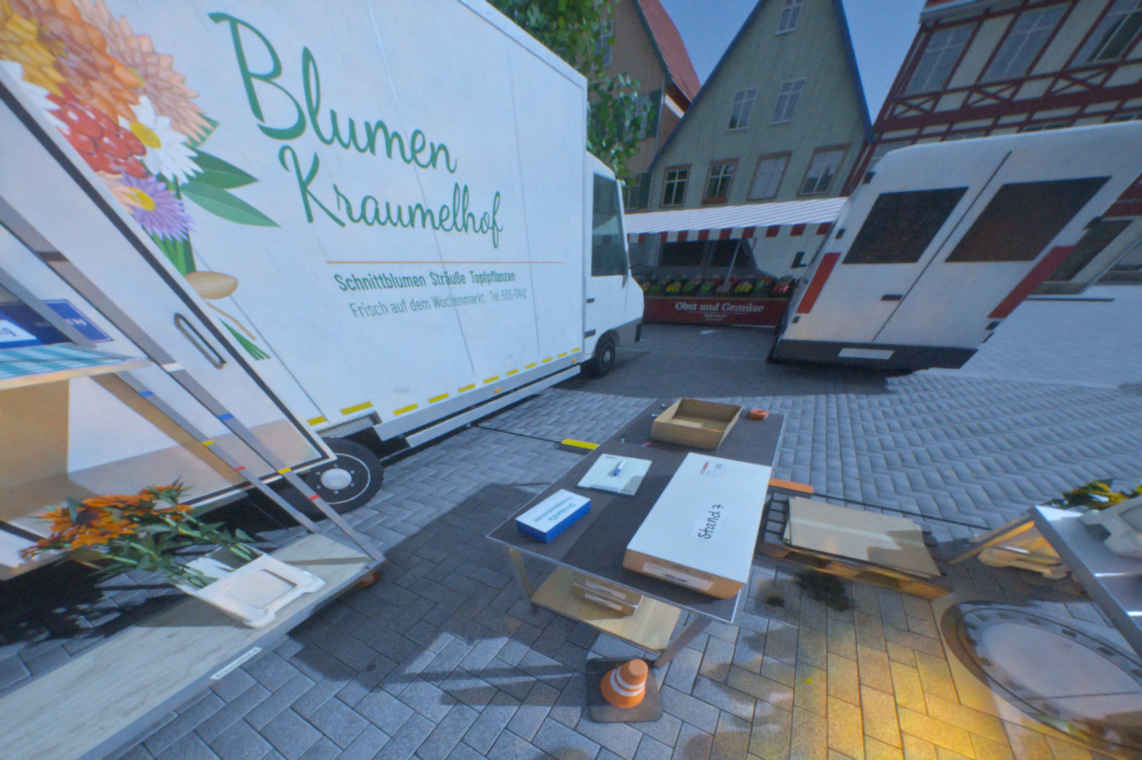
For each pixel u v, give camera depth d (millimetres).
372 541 1931
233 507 2235
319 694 1236
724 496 905
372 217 1540
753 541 756
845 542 1655
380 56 1332
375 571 1636
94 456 1080
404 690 1242
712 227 6464
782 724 1130
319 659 1347
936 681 1238
